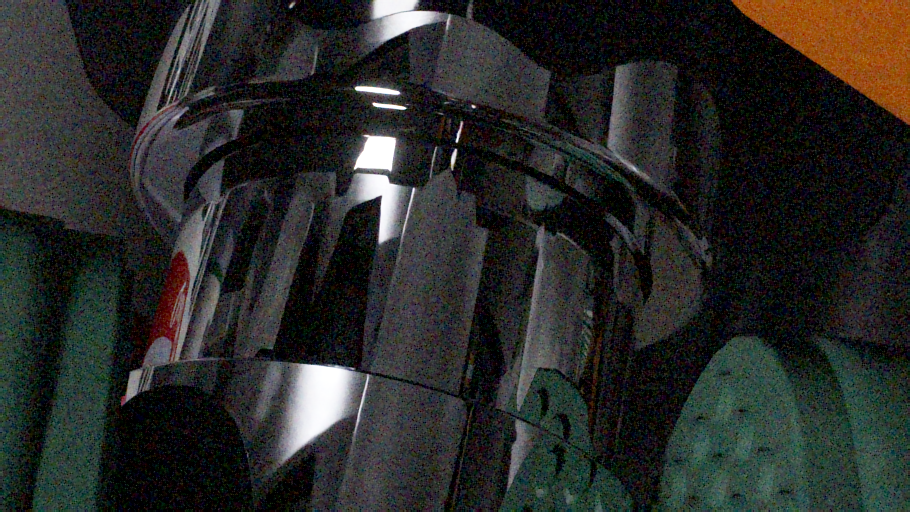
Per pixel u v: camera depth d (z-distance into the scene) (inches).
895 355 4.94
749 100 6.68
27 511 4.12
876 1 2.21
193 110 5.46
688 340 20.13
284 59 5.32
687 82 5.56
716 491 5.05
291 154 5.40
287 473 4.90
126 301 4.80
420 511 4.90
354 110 5.29
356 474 4.90
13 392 4.26
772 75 6.53
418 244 5.23
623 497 5.31
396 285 5.18
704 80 5.62
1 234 4.53
